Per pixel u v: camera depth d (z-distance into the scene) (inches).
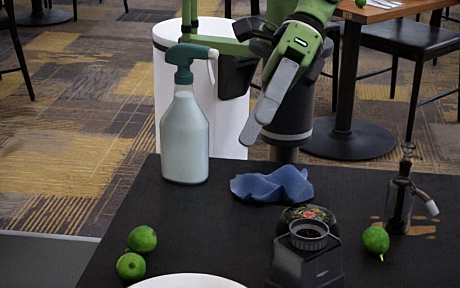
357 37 117.96
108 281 38.30
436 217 45.40
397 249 41.84
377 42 125.68
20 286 55.70
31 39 182.85
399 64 170.08
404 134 131.03
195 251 41.18
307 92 53.99
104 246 41.46
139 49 176.80
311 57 34.87
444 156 122.55
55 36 185.89
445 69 167.29
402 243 42.46
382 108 143.01
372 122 136.06
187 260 40.31
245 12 214.31
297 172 47.96
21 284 55.62
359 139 125.81
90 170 114.69
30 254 54.58
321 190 48.45
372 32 127.46
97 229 98.10
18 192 107.38
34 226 98.47
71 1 222.59
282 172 48.22
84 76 157.10
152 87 151.49
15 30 134.52
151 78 156.83
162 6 219.08
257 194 46.66
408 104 145.41
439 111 142.16
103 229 98.13
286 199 46.56
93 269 39.30
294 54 35.25
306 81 36.81
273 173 48.32
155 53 92.78
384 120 137.13
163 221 44.21
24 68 138.41
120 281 38.32
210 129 93.61
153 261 40.15
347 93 122.44
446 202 47.27
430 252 41.62
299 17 36.35
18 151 120.70
